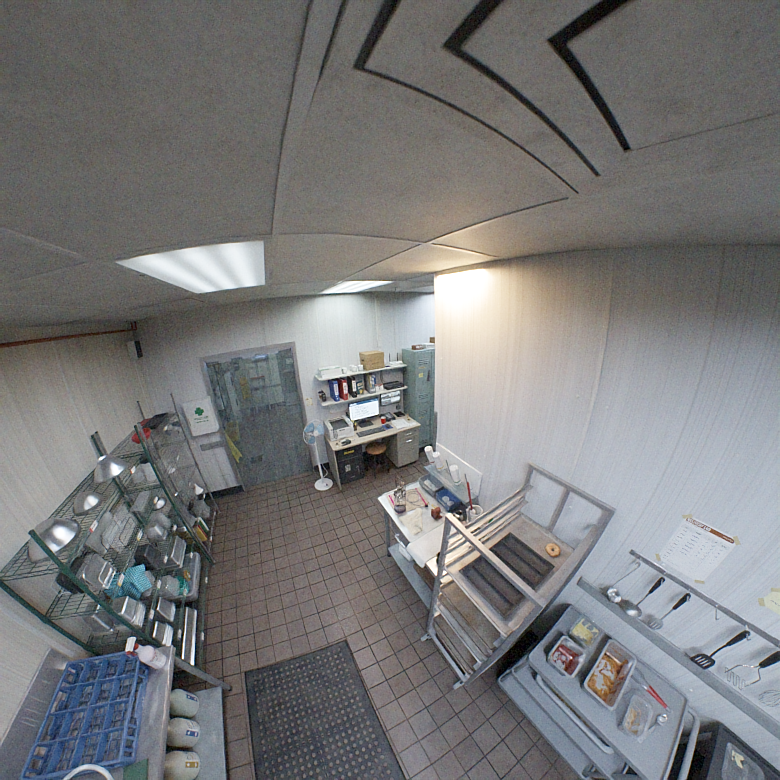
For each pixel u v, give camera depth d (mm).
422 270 1644
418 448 3850
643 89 91
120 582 762
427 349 3687
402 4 74
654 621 544
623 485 789
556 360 1038
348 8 78
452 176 390
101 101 87
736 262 322
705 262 402
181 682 911
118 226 320
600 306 787
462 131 250
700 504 493
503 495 1504
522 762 559
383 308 3552
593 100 134
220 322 2573
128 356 1945
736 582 333
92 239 316
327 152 298
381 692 1082
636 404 722
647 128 131
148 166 206
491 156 306
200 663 1013
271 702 944
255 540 2447
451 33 97
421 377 3742
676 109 92
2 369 549
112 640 731
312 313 3097
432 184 429
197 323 2437
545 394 1129
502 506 1128
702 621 398
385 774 593
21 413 651
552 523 1122
